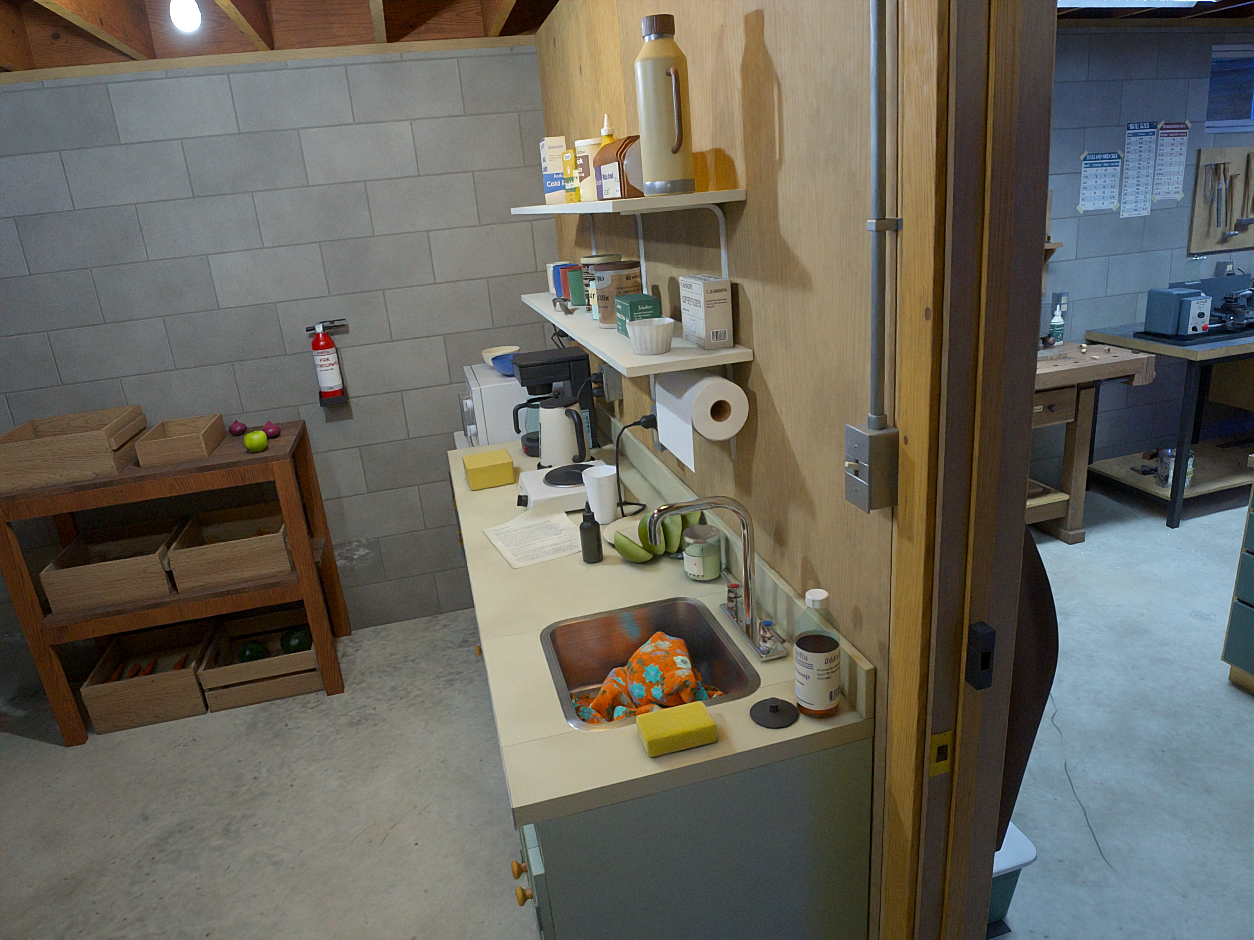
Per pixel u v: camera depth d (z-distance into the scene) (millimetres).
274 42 2893
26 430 2845
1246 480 3829
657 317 1681
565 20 2488
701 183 1587
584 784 1147
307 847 2296
